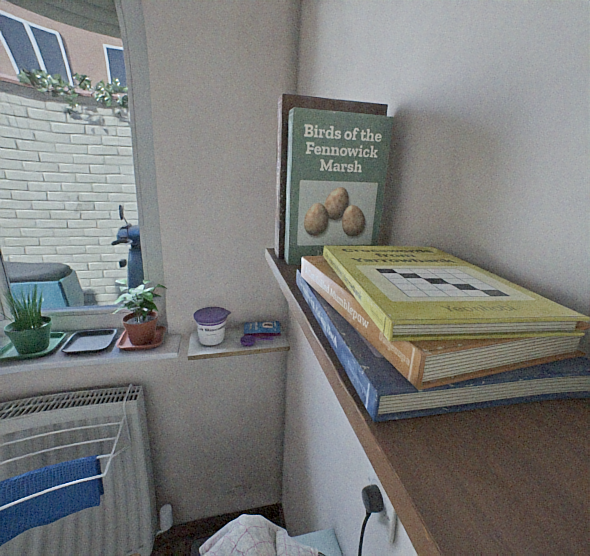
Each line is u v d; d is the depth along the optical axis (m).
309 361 0.945
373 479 0.537
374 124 0.415
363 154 0.423
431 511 0.129
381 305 0.191
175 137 0.967
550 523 0.132
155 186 1.056
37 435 0.959
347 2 0.611
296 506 1.179
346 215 0.442
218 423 1.293
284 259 0.464
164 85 0.922
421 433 0.168
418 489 0.137
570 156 0.234
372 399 0.173
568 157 0.235
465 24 0.328
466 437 0.166
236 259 1.118
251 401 1.301
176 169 0.993
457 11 0.339
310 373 0.938
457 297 0.210
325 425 0.814
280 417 1.357
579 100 0.231
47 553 1.141
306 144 0.402
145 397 1.186
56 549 1.140
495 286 0.234
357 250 0.321
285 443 1.353
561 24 0.247
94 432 1.056
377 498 0.505
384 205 0.495
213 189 1.035
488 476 0.145
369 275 0.245
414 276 0.248
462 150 0.336
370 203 0.445
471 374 0.185
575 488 0.146
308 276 0.320
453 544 0.119
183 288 1.104
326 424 0.806
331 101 0.426
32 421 0.994
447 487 0.139
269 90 0.991
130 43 0.931
